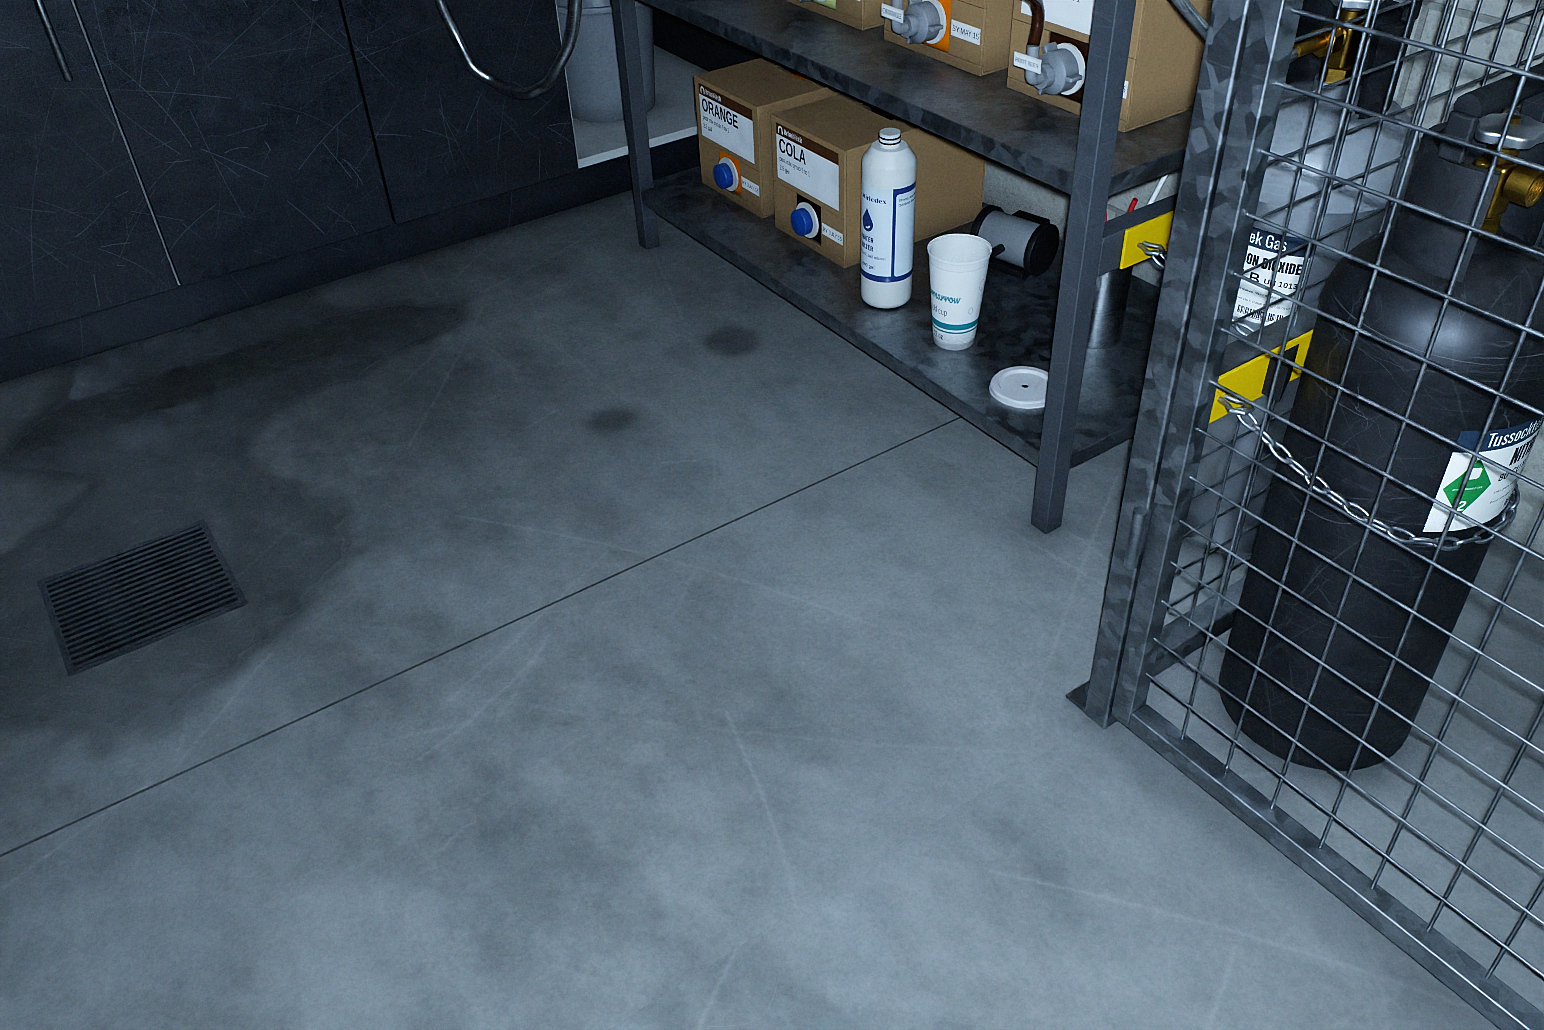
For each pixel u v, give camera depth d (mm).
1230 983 1141
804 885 1239
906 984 1151
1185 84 1468
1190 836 1269
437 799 1341
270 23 1953
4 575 1664
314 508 1756
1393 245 1052
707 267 2291
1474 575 1175
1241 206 967
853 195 1944
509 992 1159
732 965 1173
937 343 1810
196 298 2171
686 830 1297
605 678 1474
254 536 1711
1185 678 1441
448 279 2290
